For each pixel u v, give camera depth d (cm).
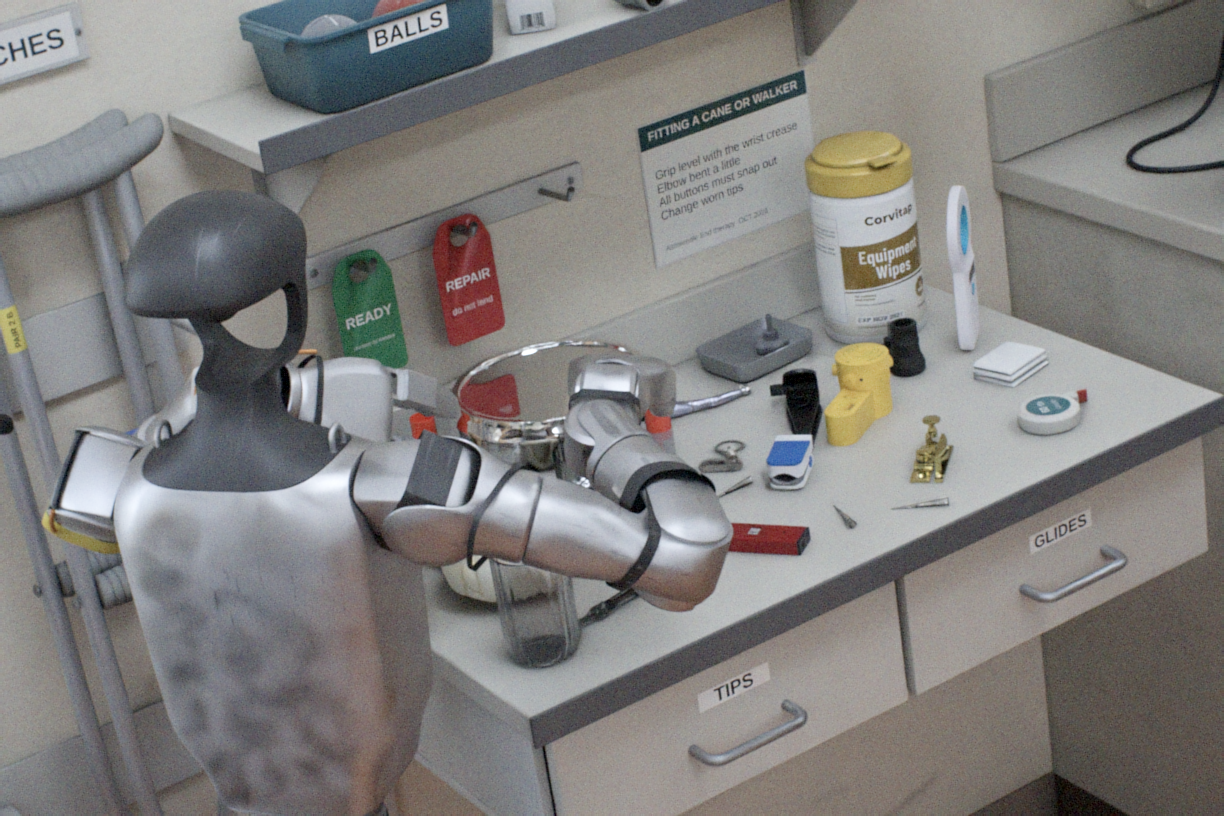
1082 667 317.4
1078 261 292.0
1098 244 288.2
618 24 242.3
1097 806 324.7
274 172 227.3
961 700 318.2
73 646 245.6
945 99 291.5
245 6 243.0
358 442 198.2
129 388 243.6
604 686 221.9
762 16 275.0
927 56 288.4
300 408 214.0
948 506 241.8
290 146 227.5
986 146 296.6
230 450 195.1
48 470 235.4
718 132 275.7
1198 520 258.8
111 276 239.3
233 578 196.8
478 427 250.1
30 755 251.8
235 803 208.1
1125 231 282.2
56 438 244.4
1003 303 304.4
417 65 236.2
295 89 235.4
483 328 262.1
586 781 225.6
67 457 205.8
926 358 271.6
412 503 192.6
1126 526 253.4
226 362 199.3
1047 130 298.5
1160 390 257.1
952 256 264.9
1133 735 313.4
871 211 270.0
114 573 240.9
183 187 244.5
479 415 250.2
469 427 251.0
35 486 244.5
